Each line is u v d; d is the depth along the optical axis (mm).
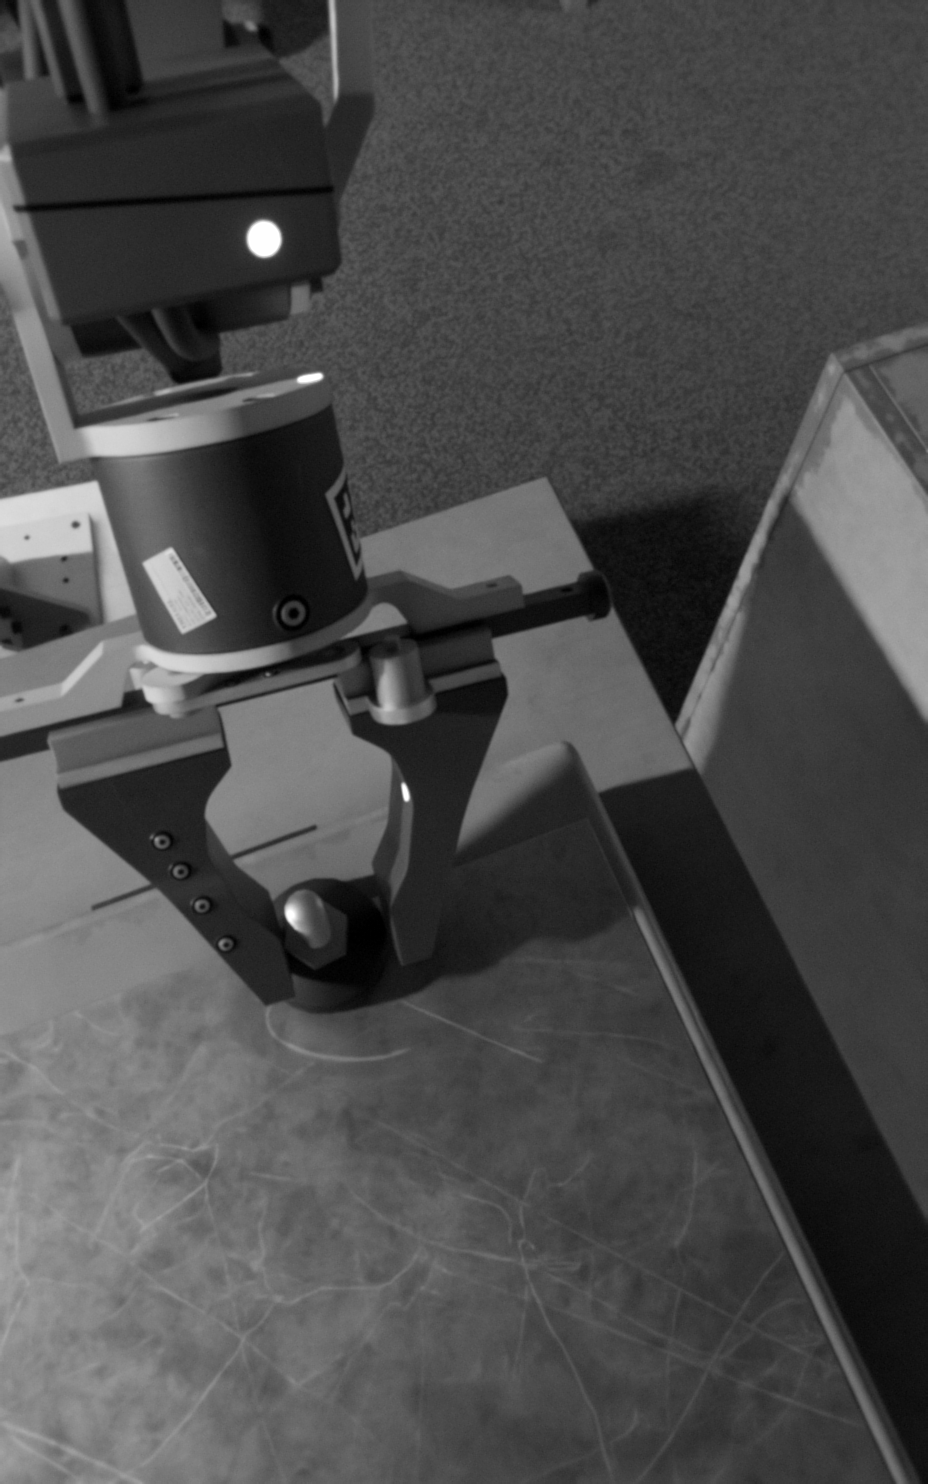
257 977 297
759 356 1616
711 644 704
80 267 147
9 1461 284
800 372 1603
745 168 1766
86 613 903
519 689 436
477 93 1851
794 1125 370
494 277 1690
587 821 348
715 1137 310
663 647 1434
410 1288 297
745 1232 300
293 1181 308
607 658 441
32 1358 293
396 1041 323
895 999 624
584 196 1752
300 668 253
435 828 292
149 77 159
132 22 187
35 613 890
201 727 267
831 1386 285
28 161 137
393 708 263
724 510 1514
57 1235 305
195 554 233
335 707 435
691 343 1629
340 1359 291
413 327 1656
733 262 1689
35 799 423
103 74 141
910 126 1793
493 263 1701
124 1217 306
